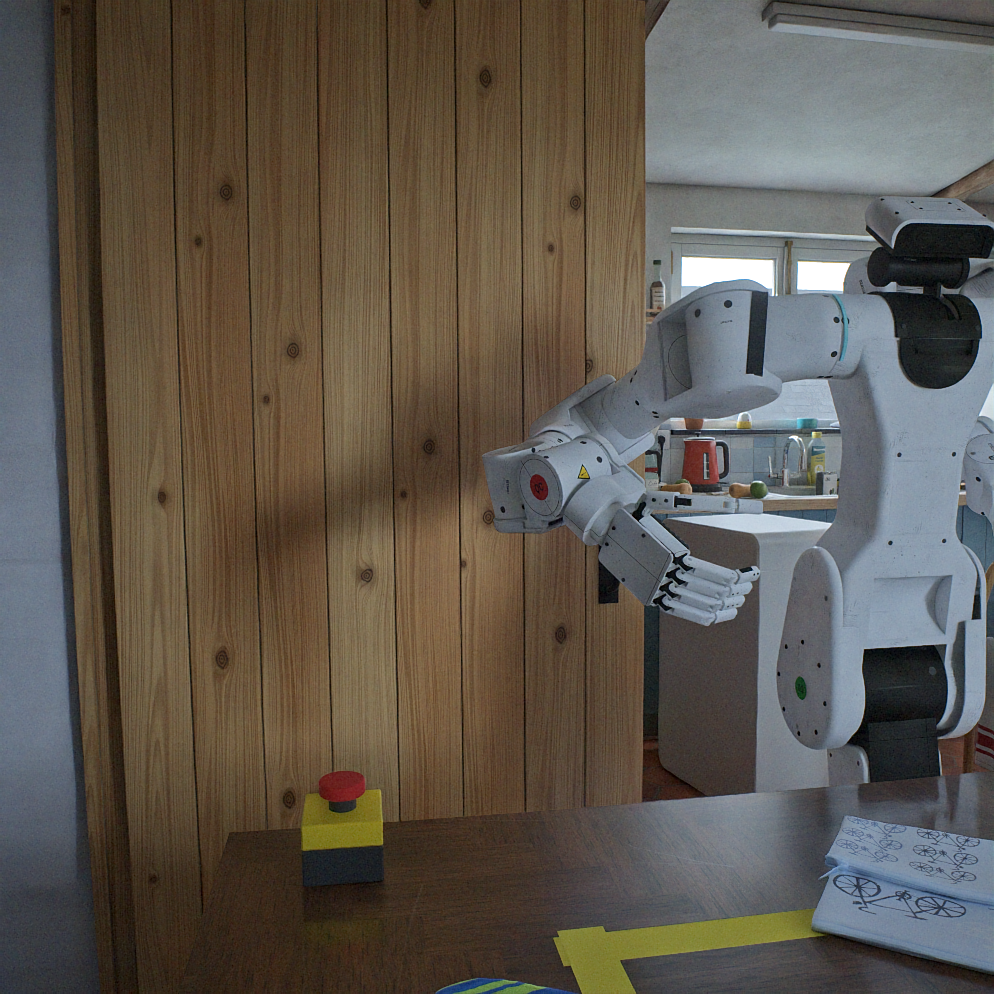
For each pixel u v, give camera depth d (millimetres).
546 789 1702
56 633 1562
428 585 1620
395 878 747
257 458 1536
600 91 1618
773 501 3234
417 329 1579
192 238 1484
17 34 1472
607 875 749
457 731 1654
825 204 3846
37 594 1551
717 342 1028
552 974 612
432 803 1654
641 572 919
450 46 1552
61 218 1474
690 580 891
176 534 1517
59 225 1474
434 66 1549
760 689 2539
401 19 1530
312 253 1529
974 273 1185
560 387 1645
